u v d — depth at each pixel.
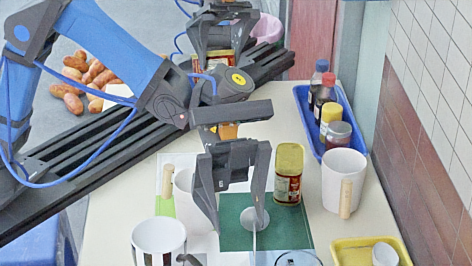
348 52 1.847
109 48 1.135
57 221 1.804
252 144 1.087
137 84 1.149
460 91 1.163
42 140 2.931
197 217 1.330
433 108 1.293
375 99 1.696
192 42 1.332
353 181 1.373
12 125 1.261
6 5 4.044
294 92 1.736
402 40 1.473
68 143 1.547
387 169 1.604
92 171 1.458
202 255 1.315
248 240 1.350
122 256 1.313
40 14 1.111
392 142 1.559
